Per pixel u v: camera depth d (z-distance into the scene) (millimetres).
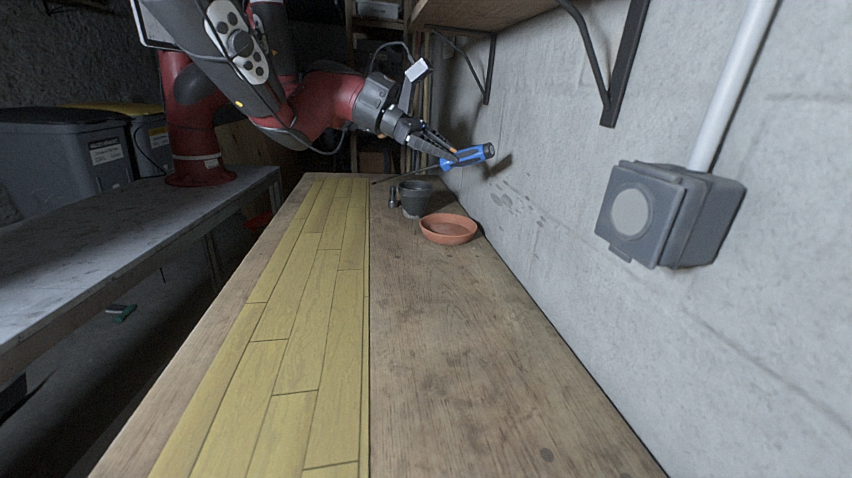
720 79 252
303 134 571
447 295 573
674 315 319
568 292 486
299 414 348
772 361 243
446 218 871
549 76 530
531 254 595
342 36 7002
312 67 601
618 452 337
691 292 303
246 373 391
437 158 1420
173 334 1560
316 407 357
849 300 204
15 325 449
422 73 566
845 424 205
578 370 435
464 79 1010
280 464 302
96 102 2268
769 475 243
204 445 312
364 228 808
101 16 2548
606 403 391
